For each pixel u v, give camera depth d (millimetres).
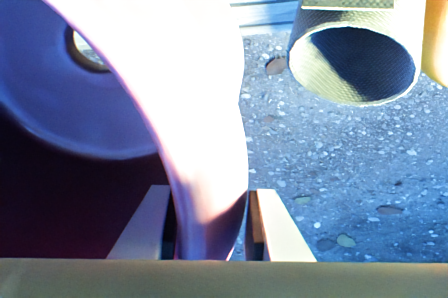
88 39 140
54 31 259
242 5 520
